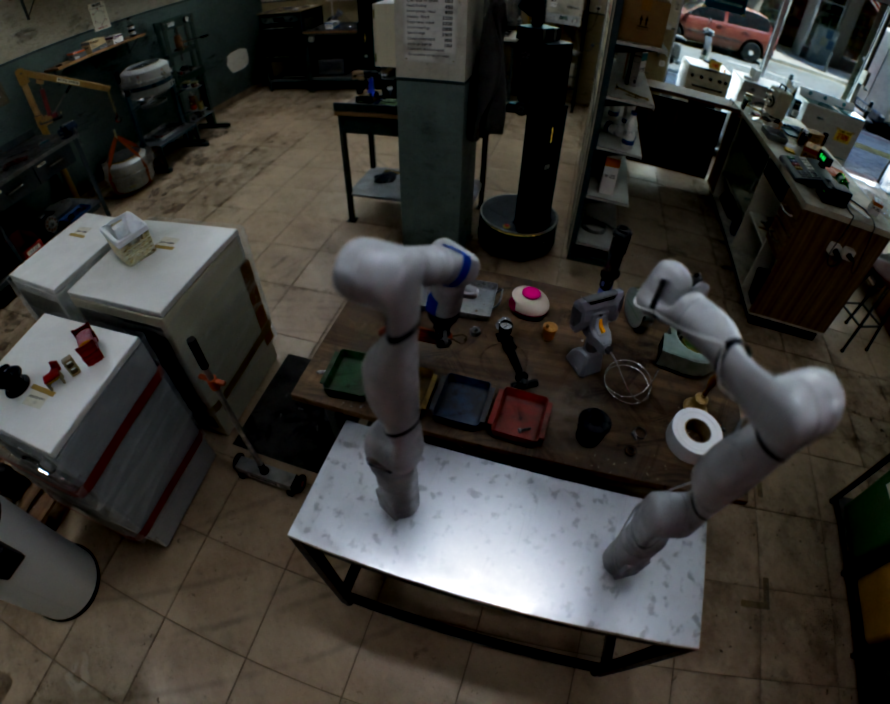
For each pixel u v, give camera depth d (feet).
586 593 3.284
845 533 5.778
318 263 10.099
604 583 3.331
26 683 4.323
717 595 5.551
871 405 7.730
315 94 18.390
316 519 3.657
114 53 11.713
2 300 9.448
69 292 5.336
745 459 1.939
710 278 10.185
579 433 3.929
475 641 4.910
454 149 7.846
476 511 3.748
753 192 9.414
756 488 6.630
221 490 6.534
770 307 8.660
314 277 9.778
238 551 5.935
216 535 6.060
